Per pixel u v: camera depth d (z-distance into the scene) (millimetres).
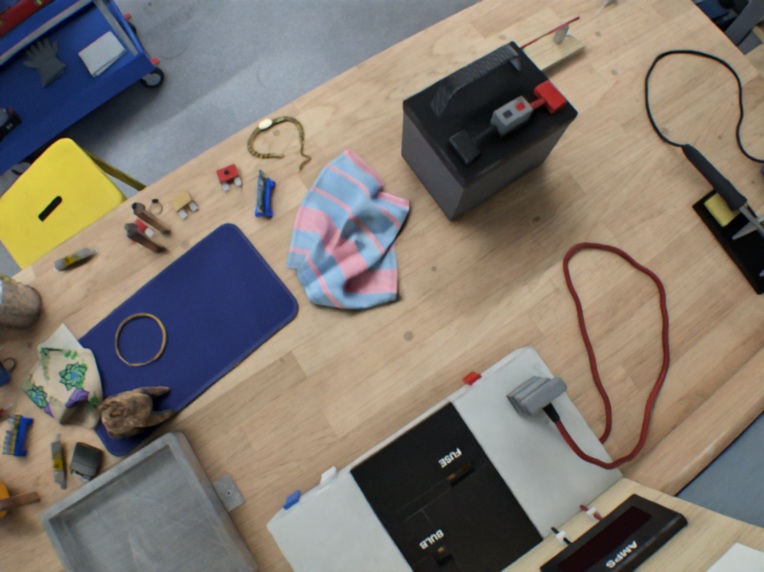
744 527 266
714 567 253
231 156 618
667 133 619
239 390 540
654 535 315
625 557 314
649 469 472
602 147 614
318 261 567
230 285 569
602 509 422
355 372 544
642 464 493
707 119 625
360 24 1756
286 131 626
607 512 411
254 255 578
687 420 513
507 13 674
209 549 488
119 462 520
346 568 436
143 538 490
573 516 445
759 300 556
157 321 555
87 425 525
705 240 578
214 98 1682
